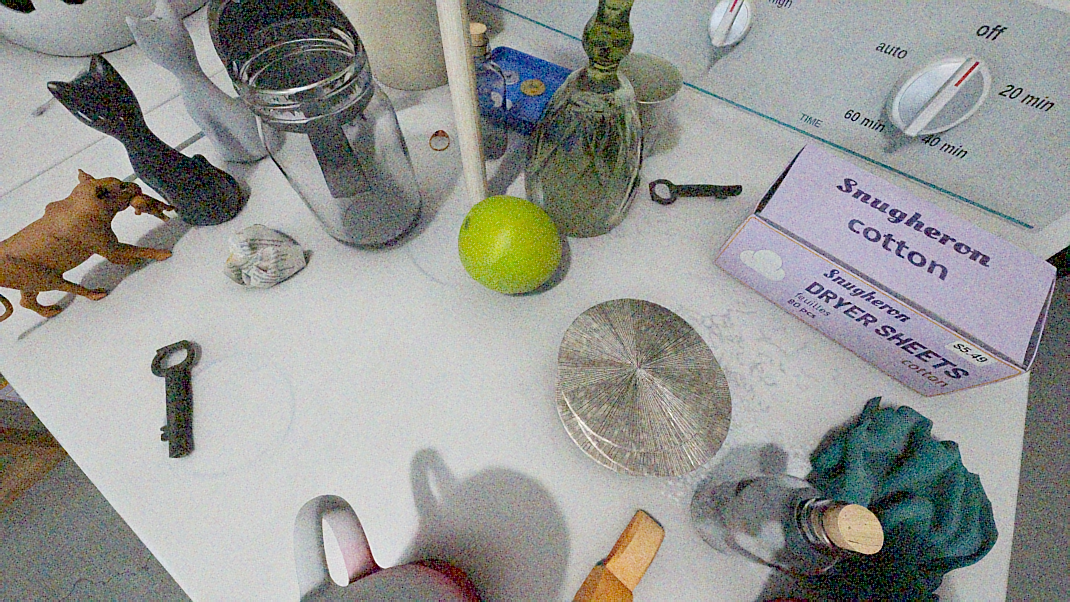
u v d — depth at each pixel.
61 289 0.252
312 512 0.136
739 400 0.251
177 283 0.283
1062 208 0.283
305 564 0.124
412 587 0.128
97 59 0.223
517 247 0.224
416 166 0.340
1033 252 0.305
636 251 0.303
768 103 0.344
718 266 0.296
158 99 0.373
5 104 0.366
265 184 0.327
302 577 0.122
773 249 0.252
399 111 0.372
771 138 0.357
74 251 0.243
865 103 0.310
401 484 0.225
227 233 0.304
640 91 0.335
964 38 0.265
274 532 0.213
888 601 0.190
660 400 0.231
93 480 0.224
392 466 0.230
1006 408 0.252
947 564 0.203
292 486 0.224
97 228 0.246
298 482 0.225
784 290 0.268
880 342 0.245
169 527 0.213
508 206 0.228
